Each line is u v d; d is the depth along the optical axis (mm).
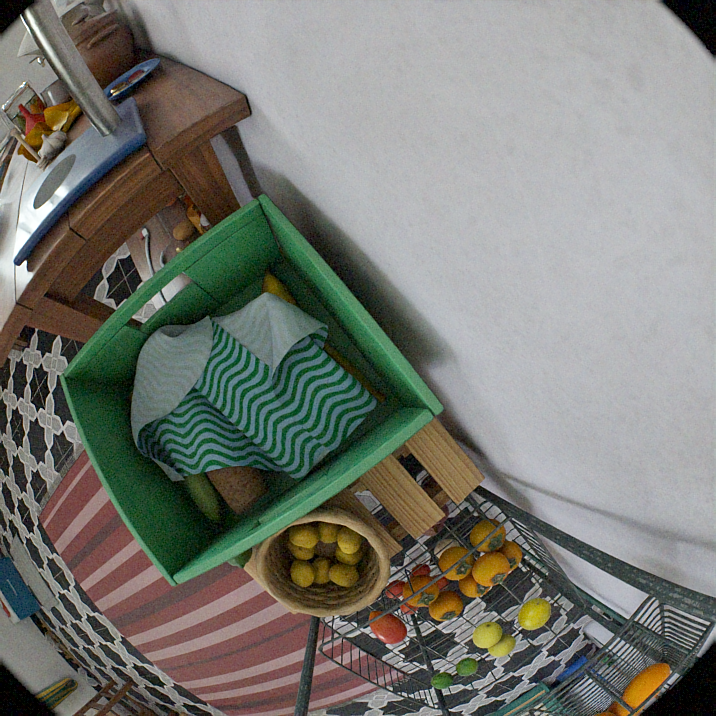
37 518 764
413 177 148
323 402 354
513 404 230
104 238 269
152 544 229
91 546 768
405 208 178
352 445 360
